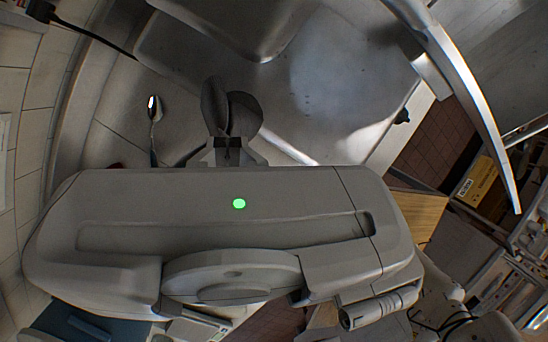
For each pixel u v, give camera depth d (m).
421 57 0.232
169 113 0.416
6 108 0.168
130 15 0.303
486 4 0.128
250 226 0.088
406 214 0.620
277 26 0.160
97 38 0.201
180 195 0.092
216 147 0.139
